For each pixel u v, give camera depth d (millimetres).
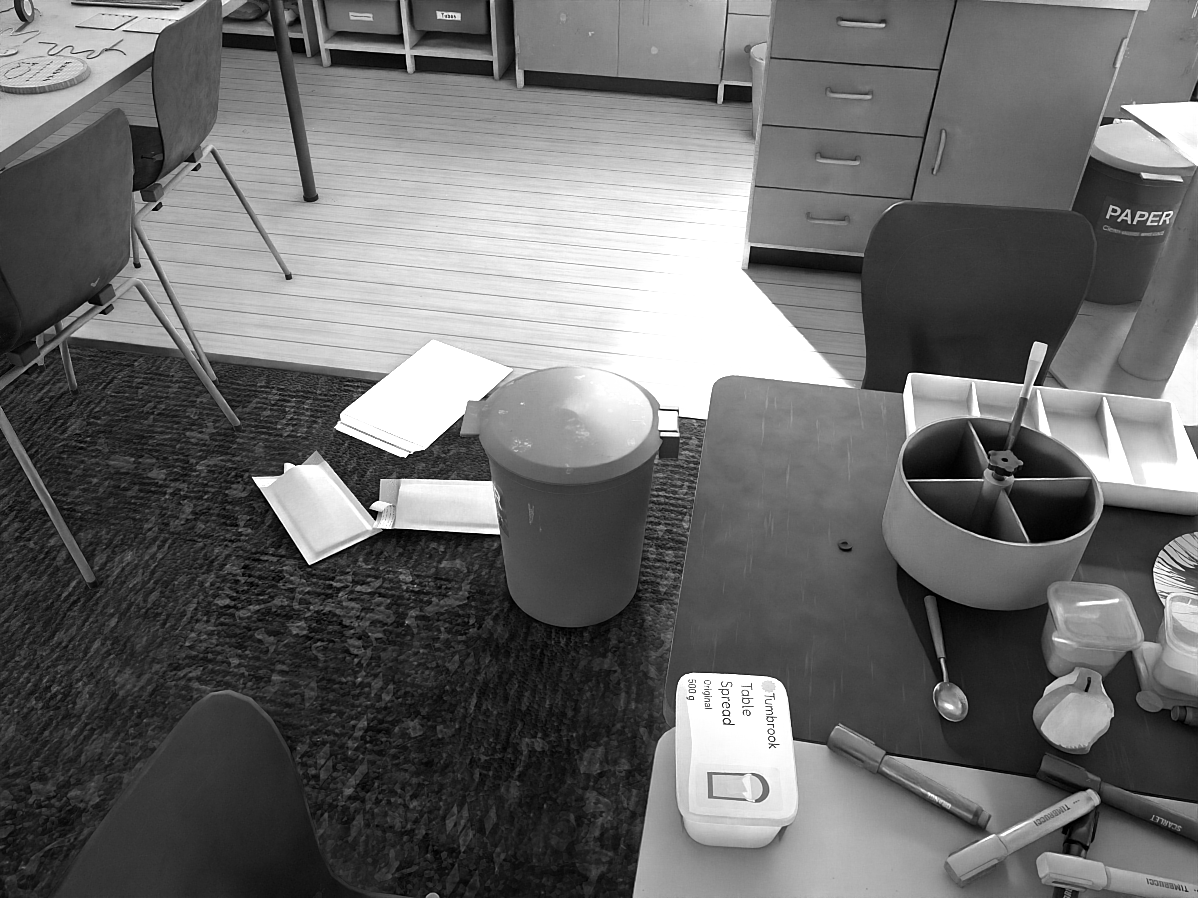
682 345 2465
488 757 1585
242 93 3677
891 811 820
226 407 2154
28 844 1467
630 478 1573
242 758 847
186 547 1927
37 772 1557
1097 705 828
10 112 1797
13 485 2055
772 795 761
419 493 1987
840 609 984
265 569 1885
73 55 2020
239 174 3164
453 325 2522
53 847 1464
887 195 2528
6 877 1429
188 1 2290
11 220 1500
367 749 1594
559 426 1603
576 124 3492
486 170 3205
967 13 2234
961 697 899
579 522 1601
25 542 1932
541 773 1564
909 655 942
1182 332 2269
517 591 1789
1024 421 1208
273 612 1806
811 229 2621
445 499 1987
